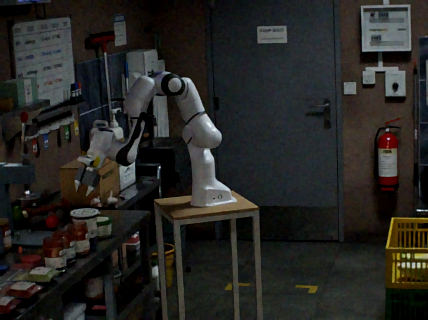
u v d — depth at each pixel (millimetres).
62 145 5048
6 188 3842
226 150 6728
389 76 6263
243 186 6750
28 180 3783
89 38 5424
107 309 3847
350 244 6567
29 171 3783
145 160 5937
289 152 6610
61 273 3386
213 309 5384
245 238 6828
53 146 4930
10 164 3828
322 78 6441
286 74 6501
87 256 3593
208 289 5745
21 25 4497
